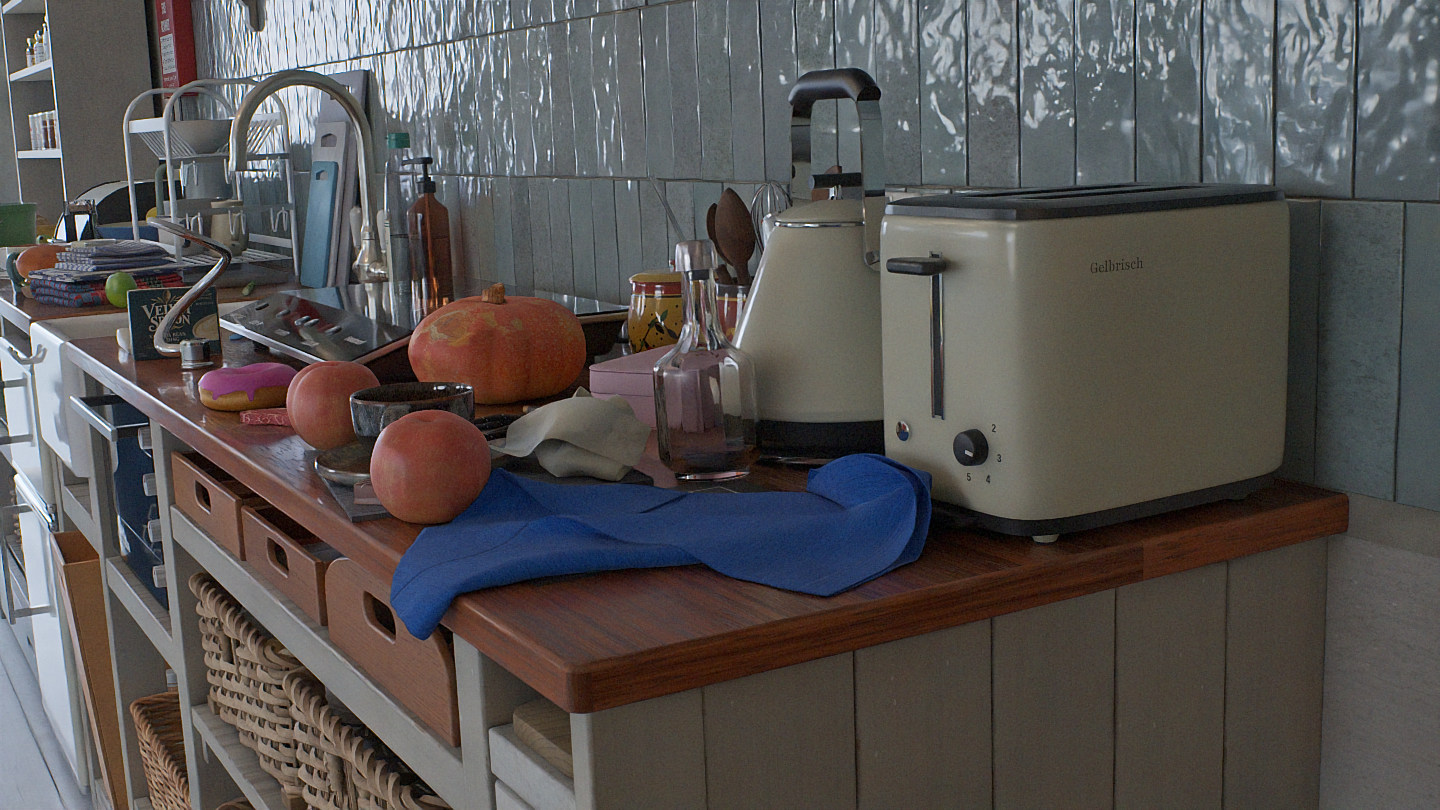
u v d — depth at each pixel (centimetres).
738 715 89.4
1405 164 103.1
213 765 188.3
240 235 318.5
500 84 229.4
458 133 246.0
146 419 194.0
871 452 123.7
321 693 150.7
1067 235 95.6
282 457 138.3
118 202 372.5
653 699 86.1
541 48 215.9
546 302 162.6
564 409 124.5
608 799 85.5
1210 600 107.5
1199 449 103.6
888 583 94.2
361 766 127.6
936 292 101.4
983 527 101.4
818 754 92.6
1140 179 123.7
